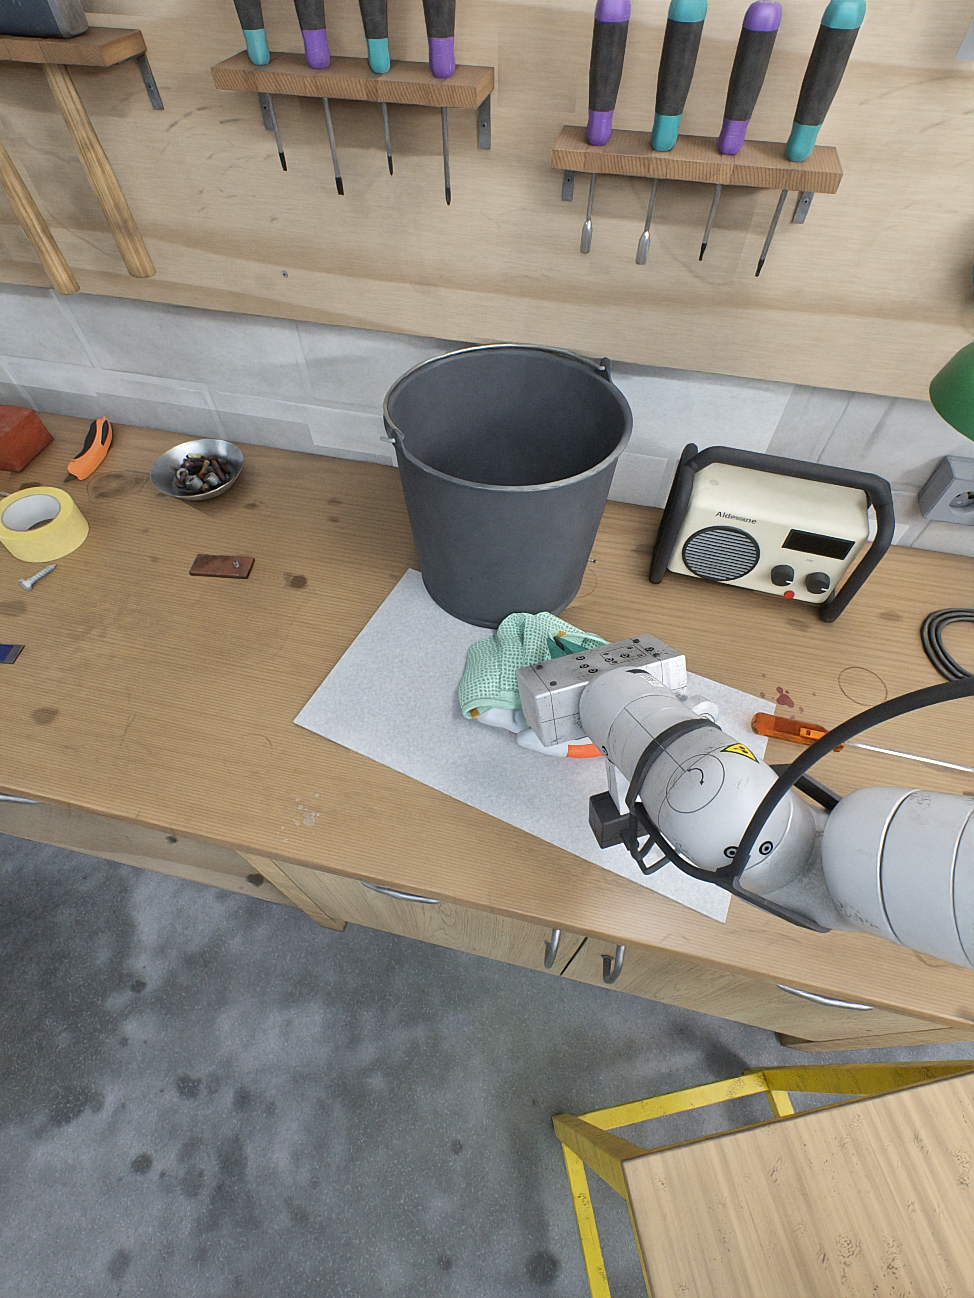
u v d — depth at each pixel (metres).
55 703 0.792
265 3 0.596
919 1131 0.598
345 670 0.820
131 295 0.885
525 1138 1.237
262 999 1.376
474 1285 1.114
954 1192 0.572
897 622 0.881
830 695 0.808
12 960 1.418
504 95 0.611
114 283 0.876
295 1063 1.307
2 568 0.929
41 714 0.782
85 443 1.076
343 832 0.696
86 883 1.519
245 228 0.773
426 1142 1.232
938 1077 0.659
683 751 0.361
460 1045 1.328
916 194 0.601
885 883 0.252
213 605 0.889
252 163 0.712
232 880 1.356
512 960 1.223
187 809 0.710
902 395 0.755
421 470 0.668
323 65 0.582
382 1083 1.288
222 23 0.616
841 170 0.548
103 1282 1.112
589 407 0.804
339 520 0.996
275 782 0.731
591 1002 1.377
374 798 0.720
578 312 0.763
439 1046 1.327
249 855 0.975
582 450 0.852
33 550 0.913
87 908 1.485
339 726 0.770
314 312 0.843
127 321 0.971
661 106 0.547
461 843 0.690
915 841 0.248
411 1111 1.261
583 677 0.520
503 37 0.577
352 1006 1.369
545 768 0.739
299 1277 1.118
